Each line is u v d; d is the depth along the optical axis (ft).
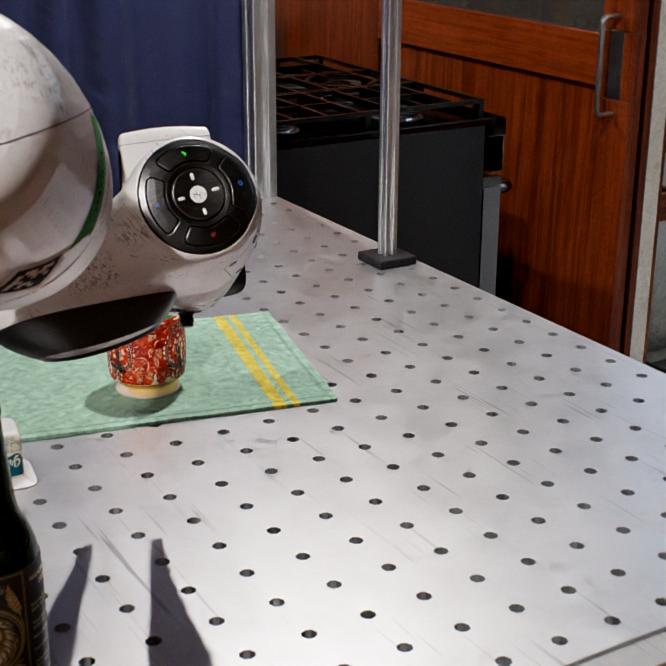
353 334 5.094
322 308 5.379
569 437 4.213
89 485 3.888
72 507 3.758
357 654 3.080
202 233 2.426
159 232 2.408
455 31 10.264
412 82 9.448
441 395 4.531
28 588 2.711
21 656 2.741
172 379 4.457
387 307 5.392
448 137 8.656
